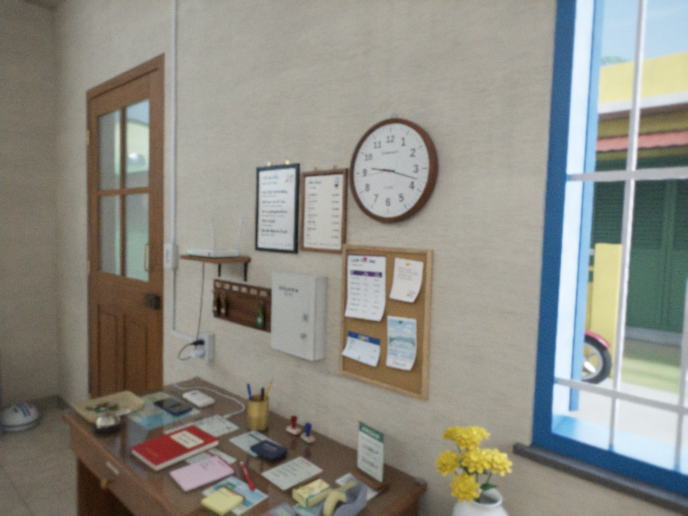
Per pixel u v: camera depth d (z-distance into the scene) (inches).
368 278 54.42
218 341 77.40
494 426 44.79
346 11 56.17
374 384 54.03
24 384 130.38
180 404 67.46
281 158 65.14
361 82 54.89
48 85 130.18
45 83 129.59
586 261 45.61
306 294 58.94
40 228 130.93
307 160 61.55
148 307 91.83
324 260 59.91
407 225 51.01
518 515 43.43
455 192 46.93
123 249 103.34
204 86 78.15
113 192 105.59
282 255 65.58
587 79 43.48
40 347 132.83
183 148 83.45
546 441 42.25
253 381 71.07
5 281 125.43
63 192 128.54
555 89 40.89
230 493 45.56
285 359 65.76
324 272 59.97
